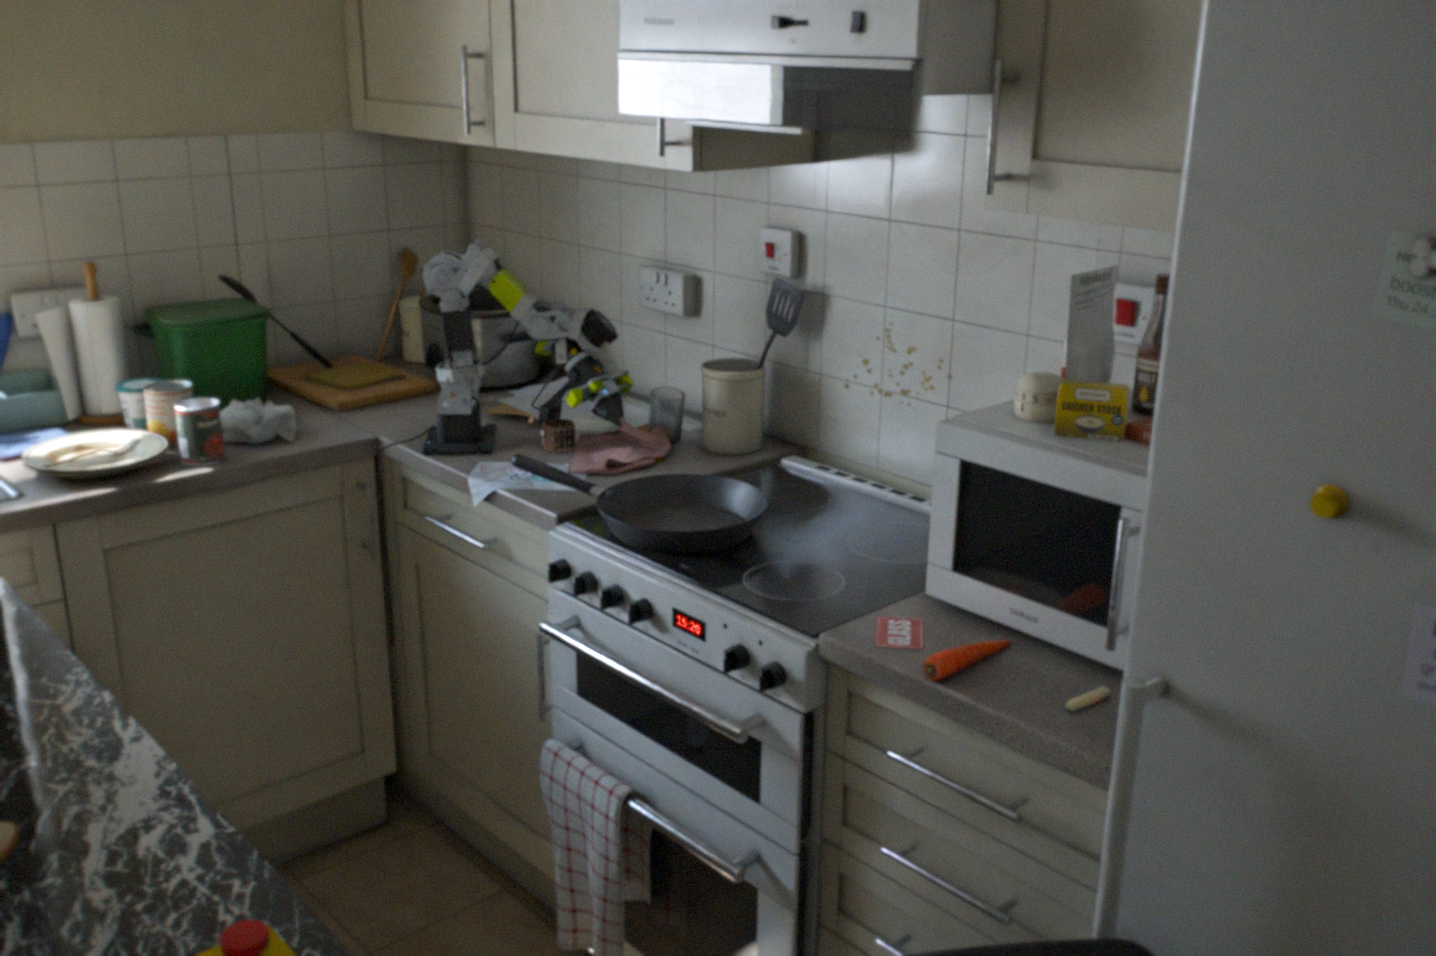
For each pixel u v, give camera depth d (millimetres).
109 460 2412
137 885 1328
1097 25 1641
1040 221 2094
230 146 2887
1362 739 1160
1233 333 1172
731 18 1877
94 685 1729
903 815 1773
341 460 2586
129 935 1255
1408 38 1019
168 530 2410
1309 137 1089
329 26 2979
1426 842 1136
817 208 2441
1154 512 1267
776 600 1917
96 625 2363
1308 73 1080
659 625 2024
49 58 2616
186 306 2811
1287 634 1192
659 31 1994
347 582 2695
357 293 3171
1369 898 1185
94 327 2634
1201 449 1218
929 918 1776
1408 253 1050
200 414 2407
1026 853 1626
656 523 2197
